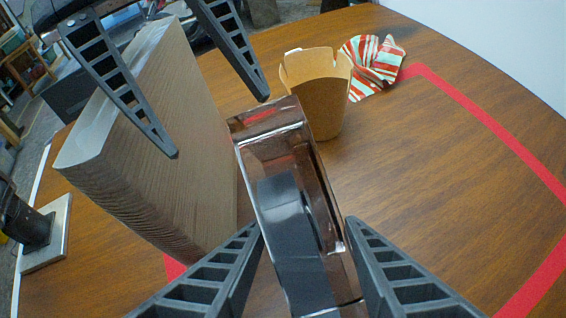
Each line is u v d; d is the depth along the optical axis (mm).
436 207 308
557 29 277
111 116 137
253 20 2394
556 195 256
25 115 2818
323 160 397
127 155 141
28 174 1806
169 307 60
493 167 319
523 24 344
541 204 258
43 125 2354
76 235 394
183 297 73
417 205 317
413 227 300
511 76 431
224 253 95
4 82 3678
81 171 121
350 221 123
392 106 441
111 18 4097
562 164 280
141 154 156
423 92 449
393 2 694
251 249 99
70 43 107
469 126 377
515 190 285
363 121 431
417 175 345
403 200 327
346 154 395
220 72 628
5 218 302
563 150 293
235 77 597
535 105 368
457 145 359
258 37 720
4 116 2224
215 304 62
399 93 459
